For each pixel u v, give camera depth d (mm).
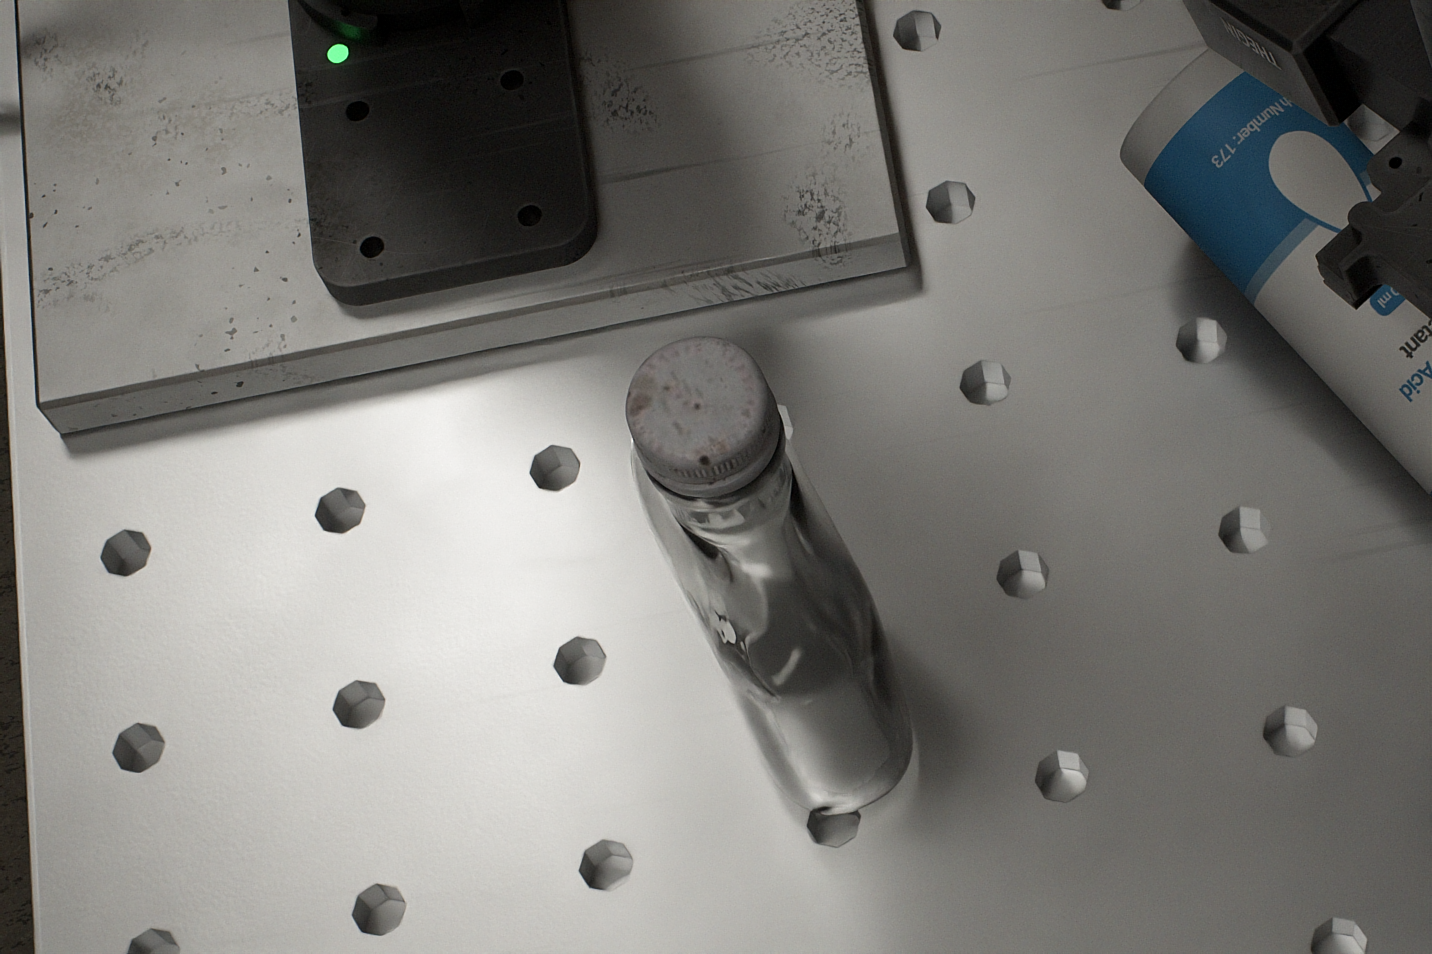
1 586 1718
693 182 776
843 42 788
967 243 782
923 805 724
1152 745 725
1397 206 555
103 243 785
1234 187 716
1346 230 556
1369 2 559
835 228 767
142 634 759
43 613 764
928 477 757
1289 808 716
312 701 748
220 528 769
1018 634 739
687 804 729
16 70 828
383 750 742
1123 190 784
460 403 777
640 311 776
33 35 812
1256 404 757
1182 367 763
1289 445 752
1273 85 582
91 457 780
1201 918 707
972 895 714
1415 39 554
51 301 779
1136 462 754
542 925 721
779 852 723
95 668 757
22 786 1669
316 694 749
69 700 754
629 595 752
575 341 781
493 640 750
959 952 709
